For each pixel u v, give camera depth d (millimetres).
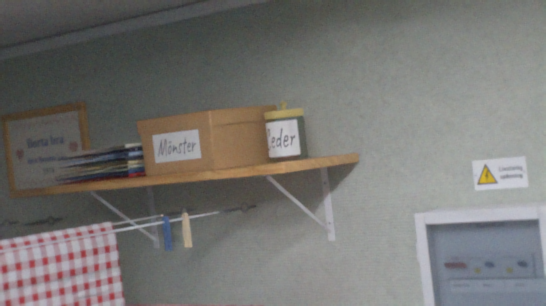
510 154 2298
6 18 2700
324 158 2439
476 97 2337
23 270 2441
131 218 3031
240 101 2750
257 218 2746
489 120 2322
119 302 2640
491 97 2315
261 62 2697
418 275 2464
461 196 2379
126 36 2985
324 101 2587
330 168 2592
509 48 2280
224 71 2775
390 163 2486
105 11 2781
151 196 2964
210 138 2490
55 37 3145
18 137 3288
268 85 2690
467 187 2368
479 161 2342
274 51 2669
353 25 2519
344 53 2541
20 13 2641
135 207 3017
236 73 2751
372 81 2499
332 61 2564
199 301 2894
